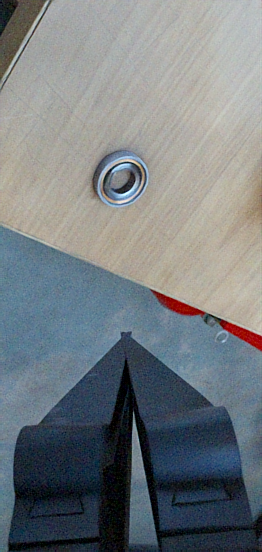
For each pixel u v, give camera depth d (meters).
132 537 2.282
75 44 0.286
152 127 0.329
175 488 0.130
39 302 1.422
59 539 0.123
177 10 0.296
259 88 0.341
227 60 0.322
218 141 0.352
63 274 1.400
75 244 0.356
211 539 0.119
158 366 0.174
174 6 0.294
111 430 0.150
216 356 1.813
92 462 0.132
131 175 0.340
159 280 0.400
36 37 0.277
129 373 0.176
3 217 0.327
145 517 2.230
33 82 0.289
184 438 0.132
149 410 0.153
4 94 0.287
